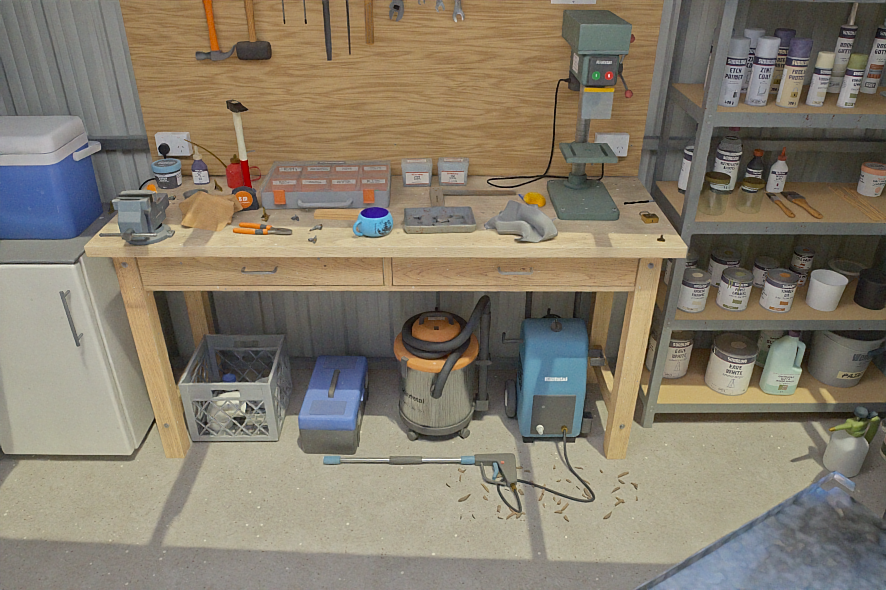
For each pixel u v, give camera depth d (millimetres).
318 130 2435
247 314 2888
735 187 2483
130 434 2437
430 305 2868
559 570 2084
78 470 2438
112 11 2278
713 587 992
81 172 2201
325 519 2255
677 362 2689
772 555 1041
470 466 2471
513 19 2248
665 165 2560
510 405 2625
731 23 1904
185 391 2442
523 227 2030
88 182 2248
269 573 2069
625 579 2055
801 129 2491
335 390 2565
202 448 2545
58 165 2065
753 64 2059
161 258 2089
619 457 2498
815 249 2739
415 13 2238
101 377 2264
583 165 2314
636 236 2073
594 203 2226
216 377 2809
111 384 2293
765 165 2567
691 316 2424
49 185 2073
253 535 2195
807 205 2300
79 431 2384
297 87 2358
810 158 2560
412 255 2022
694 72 2387
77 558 2107
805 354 2881
